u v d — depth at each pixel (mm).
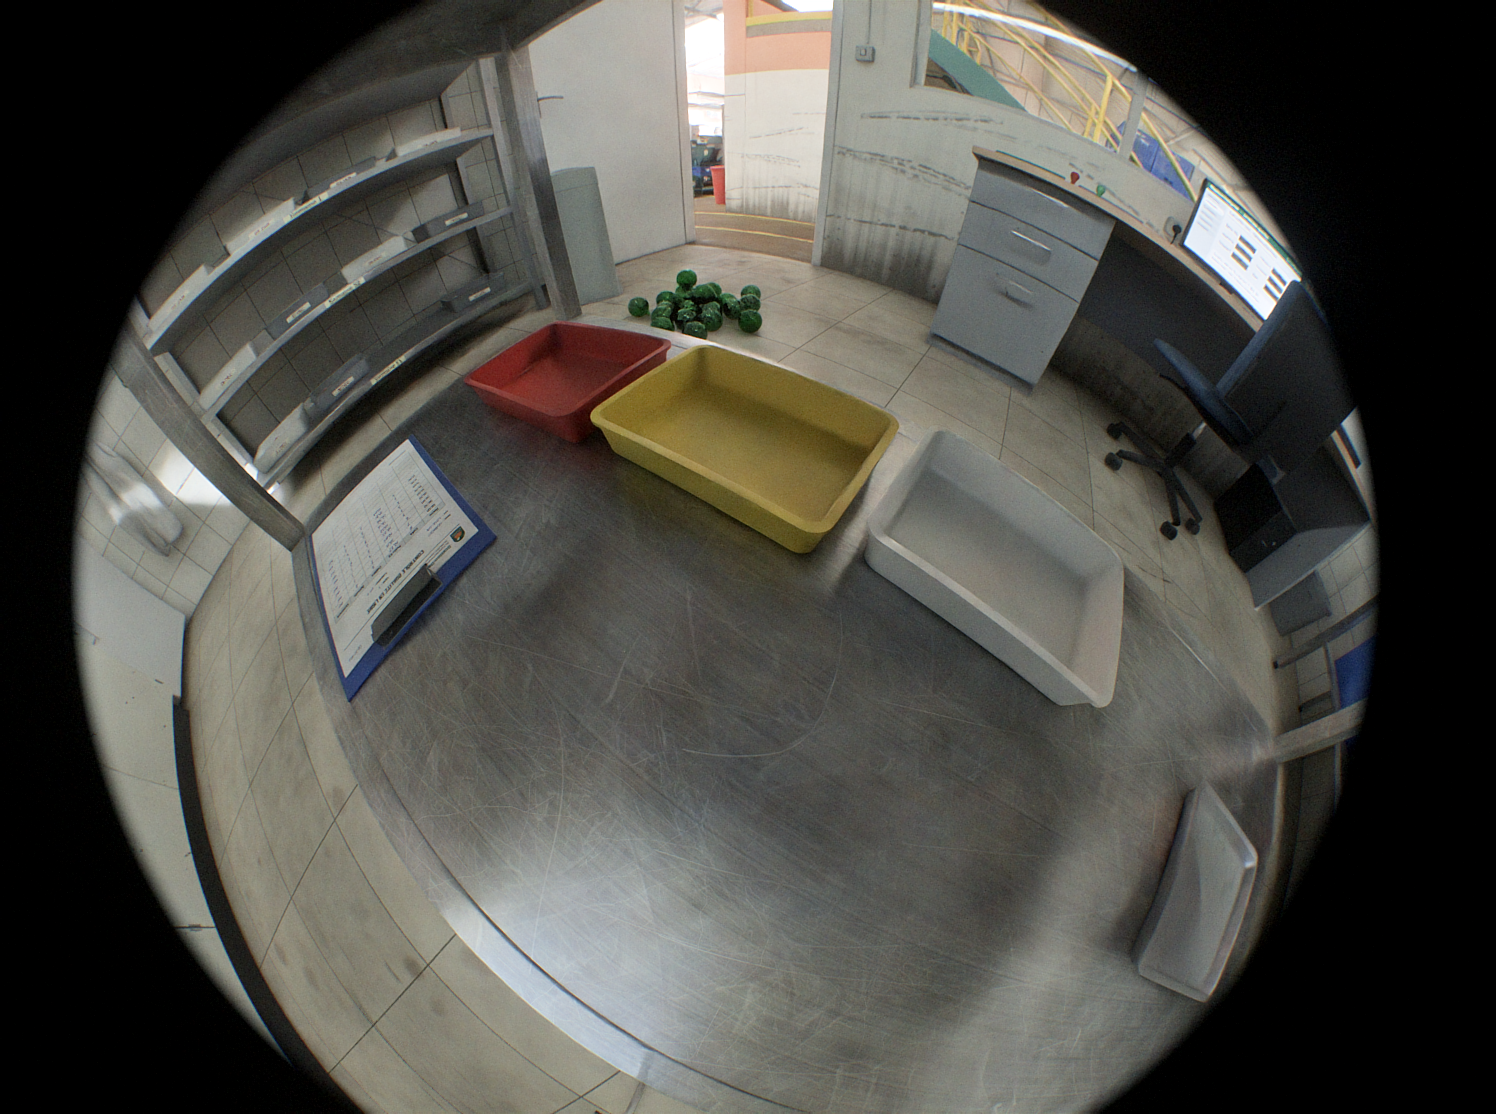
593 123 837
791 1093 87
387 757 206
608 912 169
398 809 186
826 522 249
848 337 1042
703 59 3899
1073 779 191
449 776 206
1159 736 189
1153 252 346
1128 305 659
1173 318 526
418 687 238
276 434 704
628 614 272
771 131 1783
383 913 289
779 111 1571
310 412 826
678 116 1048
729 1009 133
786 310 1148
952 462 320
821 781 213
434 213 804
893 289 1387
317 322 692
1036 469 753
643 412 365
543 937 154
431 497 336
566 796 207
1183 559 617
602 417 323
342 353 877
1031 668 218
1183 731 184
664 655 256
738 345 992
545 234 402
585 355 463
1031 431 838
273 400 683
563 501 328
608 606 275
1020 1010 95
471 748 218
